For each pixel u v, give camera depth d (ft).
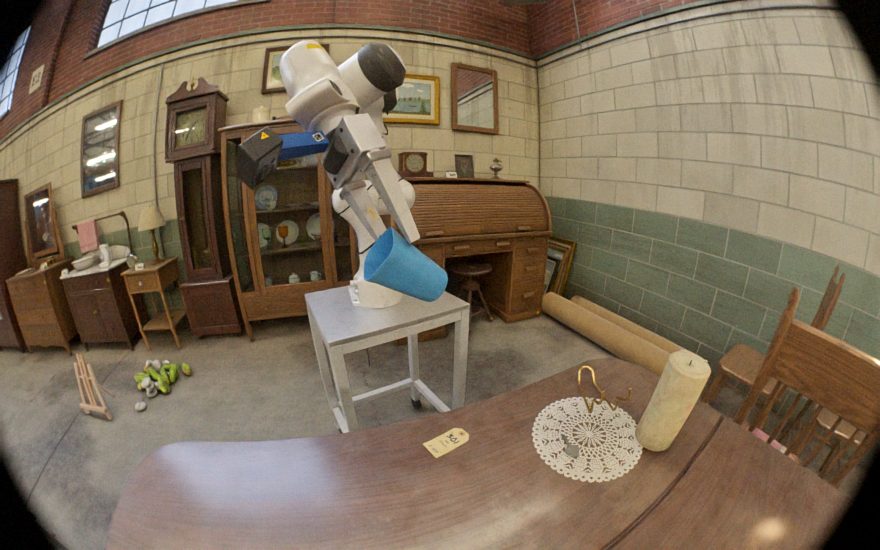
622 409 1.341
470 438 1.296
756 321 3.210
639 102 5.262
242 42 5.047
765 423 2.350
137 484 0.555
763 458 0.584
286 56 1.036
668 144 4.849
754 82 2.329
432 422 1.416
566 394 1.566
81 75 2.551
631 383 1.557
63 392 2.113
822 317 1.151
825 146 1.285
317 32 5.788
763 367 0.928
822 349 0.503
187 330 6.305
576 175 7.949
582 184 7.784
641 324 6.237
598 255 7.572
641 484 0.826
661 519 0.611
